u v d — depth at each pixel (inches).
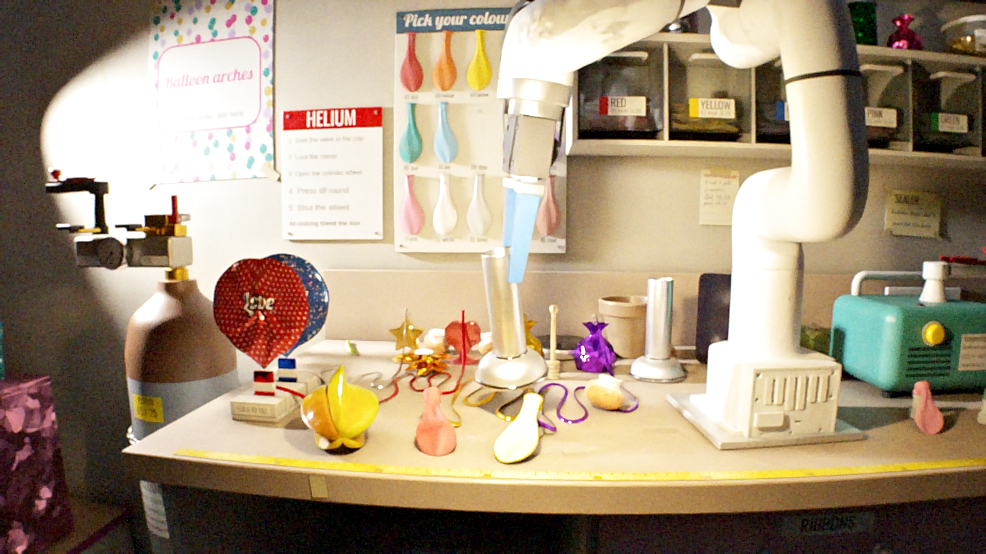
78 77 42.95
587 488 18.67
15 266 45.21
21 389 36.77
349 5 40.86
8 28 42.98
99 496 46.95
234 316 24.95
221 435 22.26
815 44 17.72
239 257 43.46
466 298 41.64
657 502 18.56
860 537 19.08
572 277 40.95
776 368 21.20
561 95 21.39
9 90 43.56
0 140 44.10
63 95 43.21
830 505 18.16
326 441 20.67
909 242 39.70
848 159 18.12
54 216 44.38
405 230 41.83
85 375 45.69
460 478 19.09
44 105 43.44
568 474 19.35
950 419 22.89
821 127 18.07
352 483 19.24
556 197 40.98
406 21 40.39
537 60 19.51
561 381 31.57
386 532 41.58
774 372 21.24
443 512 43.61
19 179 44.32
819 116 18.04
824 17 17.56
